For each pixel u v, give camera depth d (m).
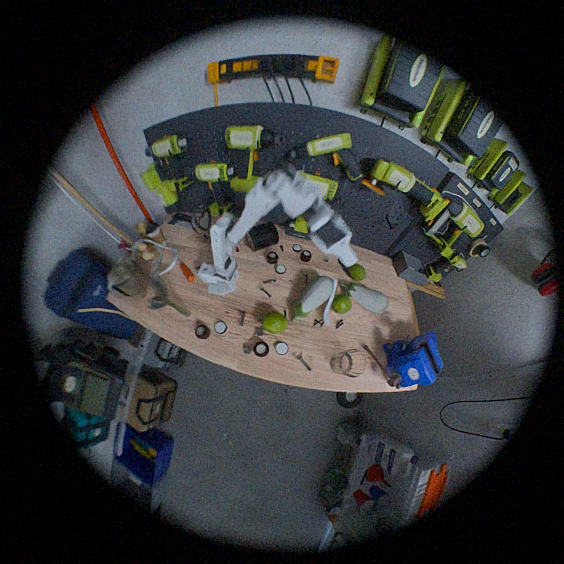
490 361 0.208
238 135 0.252
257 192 0.138
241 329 0.369
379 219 0.460
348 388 0.315
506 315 0.190
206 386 0.909
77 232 0.235
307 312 0.374
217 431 0.727
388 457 0.335
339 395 0.940
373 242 0.561
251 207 0.161
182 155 0.346
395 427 0.519
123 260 0.255
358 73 0.112
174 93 0.149
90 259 0.257
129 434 0.407
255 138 0.261
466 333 0.367
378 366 0.350
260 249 0.484
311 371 0.334
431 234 0.367
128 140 0.243
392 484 0.249
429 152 0.217
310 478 0.568
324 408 0.930
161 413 0.590
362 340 0.389
